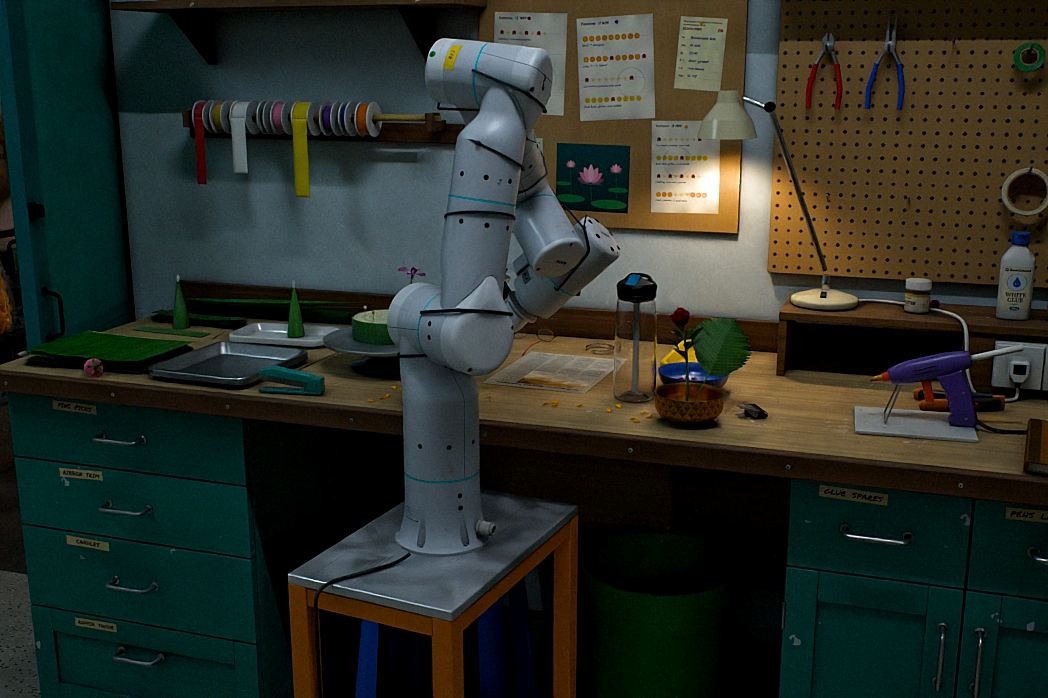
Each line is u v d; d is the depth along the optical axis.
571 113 2.579
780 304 2.534
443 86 1.761
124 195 3.070
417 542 1.872
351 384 2.299
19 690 2.809
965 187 2.337
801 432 1.999
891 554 1.918
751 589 2.708
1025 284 2.221
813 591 1.976
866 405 2.156
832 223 2.438
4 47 2.480
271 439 2.387
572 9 2.525
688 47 2.463
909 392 2.241
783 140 2.342
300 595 1.794
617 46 2.511
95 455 2.419
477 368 1.751
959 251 2.368
